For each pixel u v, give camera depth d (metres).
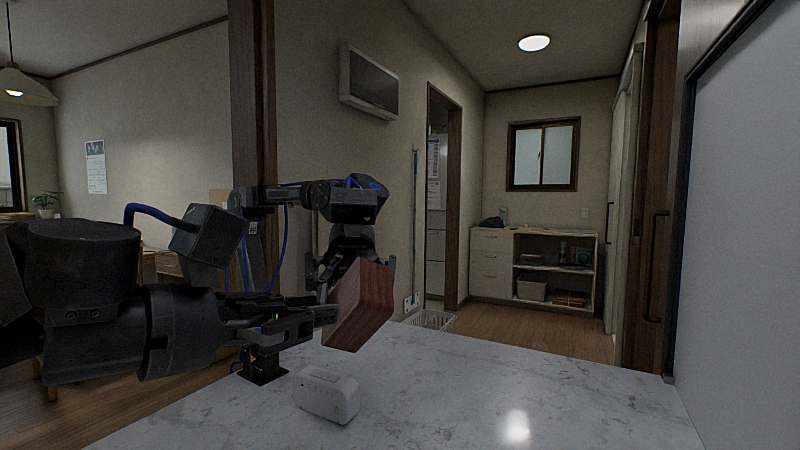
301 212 1.502
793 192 0.383
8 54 3.129
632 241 1.765
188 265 0.284
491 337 2.875
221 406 0.694
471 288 3.835
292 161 1.441
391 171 2.189
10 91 2.238
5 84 2.113
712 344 0.584
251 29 1.238
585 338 2.874
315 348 0.960
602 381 0.803
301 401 0.681
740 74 0.534
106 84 3.224
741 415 0.471
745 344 0.471
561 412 0.686
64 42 2.866
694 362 0.666
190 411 0.677
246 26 1.248
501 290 3.683
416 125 2.478
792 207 0.383
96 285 0.226
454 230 3.455
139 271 2.382
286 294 1.448
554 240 3.846
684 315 0.743
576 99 3.665
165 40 2.746
